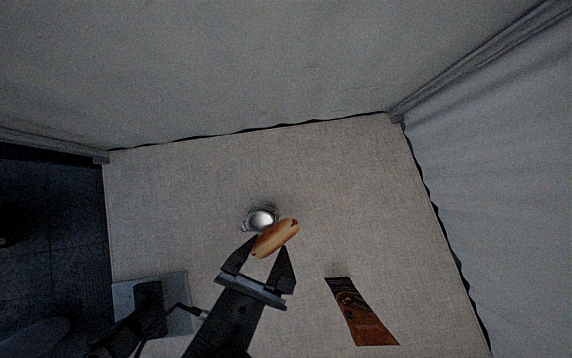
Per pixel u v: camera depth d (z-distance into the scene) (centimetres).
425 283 45.9
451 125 39.8
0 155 48.0
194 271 46.6
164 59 22.7
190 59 23.5
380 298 45.4
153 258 47.1
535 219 30.4
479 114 34.2
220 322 16.7
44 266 114.3
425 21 23.0
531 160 28.8
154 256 47.2
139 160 51.7
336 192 49.9
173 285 44.6
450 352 43.3
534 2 22.4
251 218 32.9
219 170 51.1
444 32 25.6
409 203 49.4
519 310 36.3
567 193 26.0
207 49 22.6
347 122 53.4
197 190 50.1
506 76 29.4
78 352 106.1
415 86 40.8
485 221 37.6
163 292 44.3
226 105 37.2
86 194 122.0
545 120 26.1
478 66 31.1
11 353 85.2
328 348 43.5
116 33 18.6
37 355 92.3
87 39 18.8
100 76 24.4
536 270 31.5
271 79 30.7
